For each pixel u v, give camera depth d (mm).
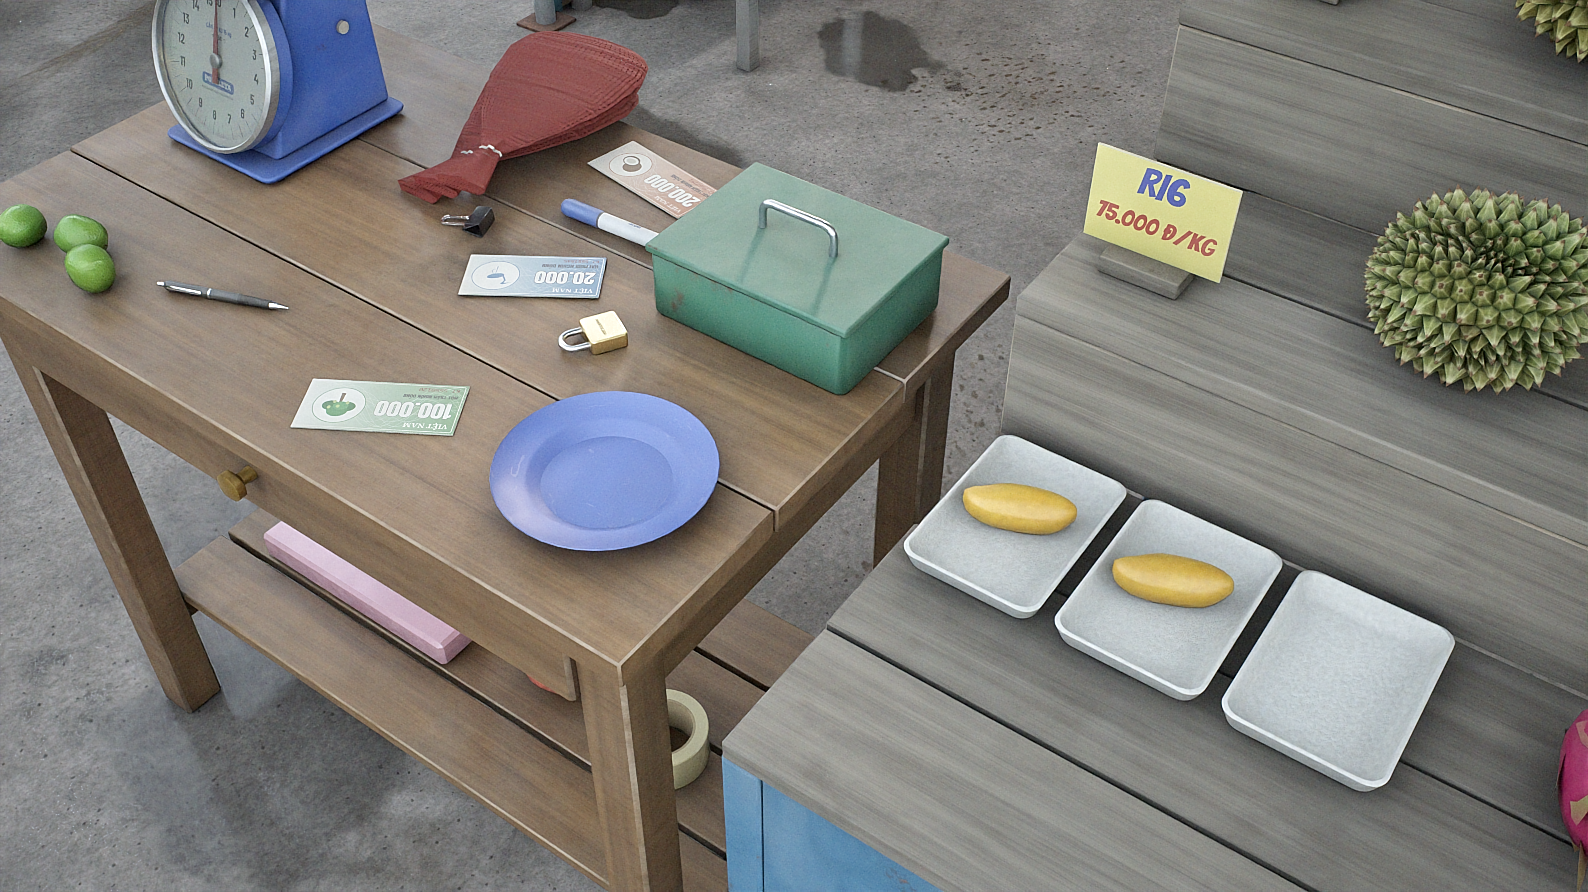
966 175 3013
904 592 1155
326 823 1898
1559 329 1014
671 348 1374
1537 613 1068
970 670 1099
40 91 3248
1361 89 1187
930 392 1500
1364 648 1110
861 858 1036
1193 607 1133
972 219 2898
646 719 1258
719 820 1674
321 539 1374
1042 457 1245
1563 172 1130
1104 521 1182
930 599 1150
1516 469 1043
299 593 1921
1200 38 1244
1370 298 1116
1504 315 1020
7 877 1840
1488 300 1021
